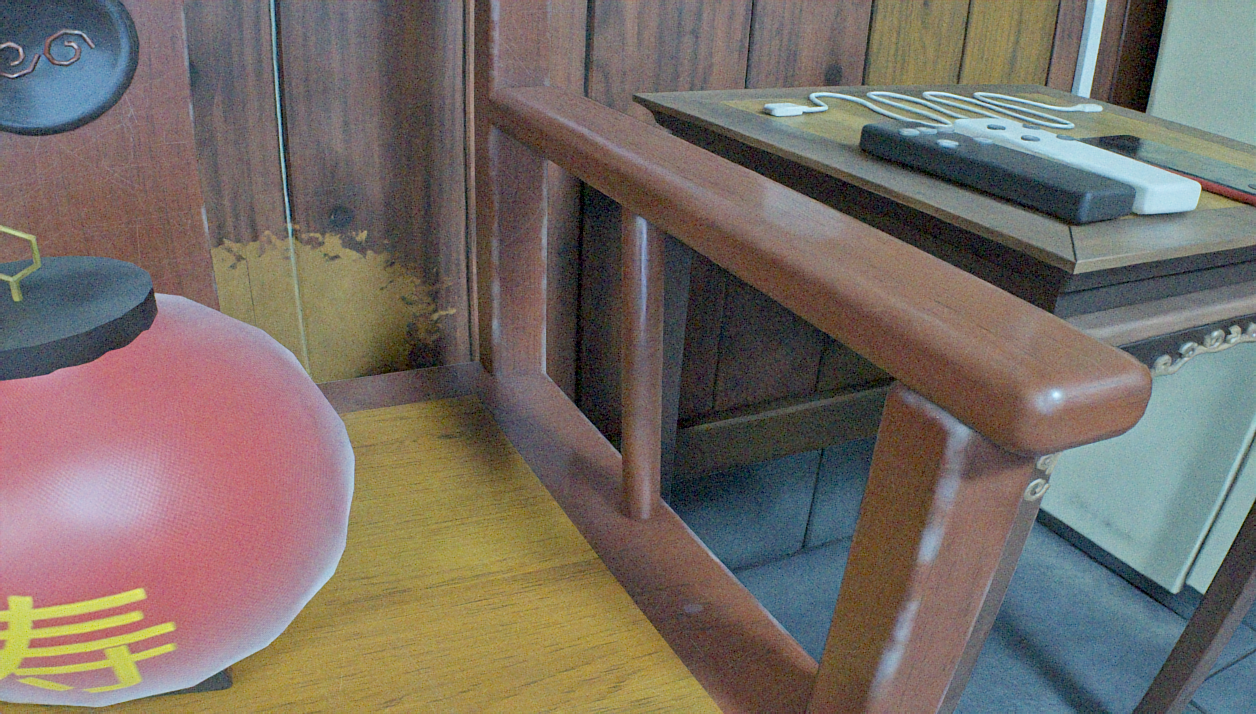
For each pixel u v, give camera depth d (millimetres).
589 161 502
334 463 405
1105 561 1287
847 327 336
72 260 401
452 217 863
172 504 331
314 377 883
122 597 316
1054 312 497
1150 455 1180
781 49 915
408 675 464
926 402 318
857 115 736
